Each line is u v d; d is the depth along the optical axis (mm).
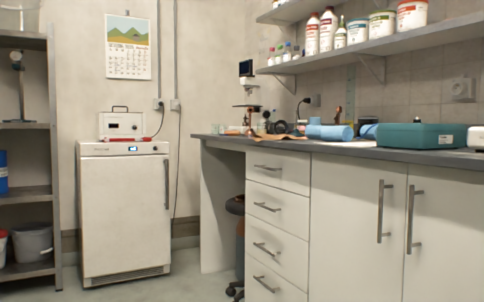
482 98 1350
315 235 1292
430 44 1467
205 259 2413
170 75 2748
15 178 2354
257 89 2218
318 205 1272
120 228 2168
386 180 1007
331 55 1734
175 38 2719
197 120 2869
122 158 2143
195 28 2805
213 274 2412
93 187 2084
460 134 1028
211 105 2911
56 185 2103
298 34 2343
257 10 2799
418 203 920
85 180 2063
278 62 2267
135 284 2253
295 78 2378
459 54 1421
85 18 2463
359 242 1104
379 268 1039
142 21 2612
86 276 2104
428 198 895
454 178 835
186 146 2845
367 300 1083
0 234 2099
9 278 2035
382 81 1748
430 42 1432
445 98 1478
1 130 2301
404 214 958
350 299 1146
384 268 1023
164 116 2751
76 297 2080
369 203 1064
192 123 2853
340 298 1187
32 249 2192
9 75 2297
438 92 1504
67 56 2433
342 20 1794
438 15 1493
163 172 2257
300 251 1376
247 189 1742
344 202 1157
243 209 1861
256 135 1590
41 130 2399
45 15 2359
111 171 2121
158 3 2645
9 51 2288
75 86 2468
